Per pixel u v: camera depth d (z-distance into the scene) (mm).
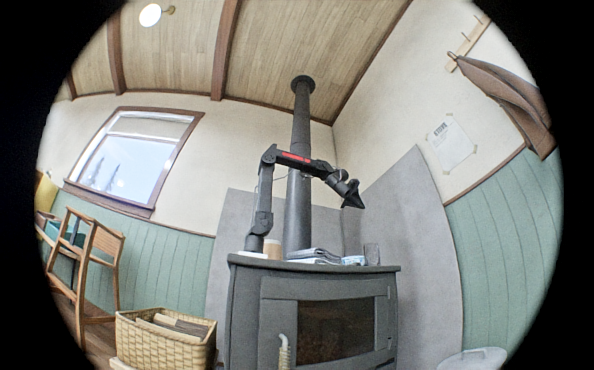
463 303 438
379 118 1305
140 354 217
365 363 369
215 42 1289
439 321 492
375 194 1195
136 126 1376
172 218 1106
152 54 1169
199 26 1061
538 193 202
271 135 1848
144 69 1310
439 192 720
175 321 511
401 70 1023
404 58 971
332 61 1564
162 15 753
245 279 432
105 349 264
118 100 1345
